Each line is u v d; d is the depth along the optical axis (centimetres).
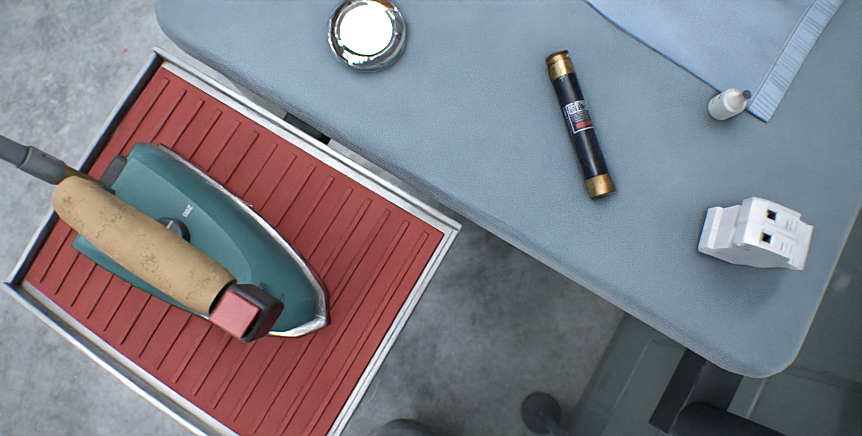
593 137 39.8
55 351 123.8
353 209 43.2
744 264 38.9
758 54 42.7
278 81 42.5
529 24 43.3
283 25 43.3
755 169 41.4
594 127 41.9
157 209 37.1
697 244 40.4
